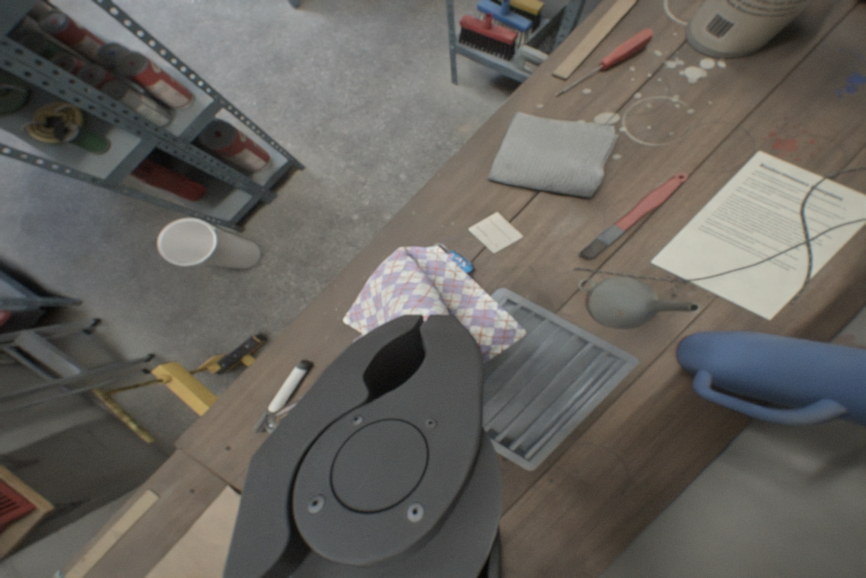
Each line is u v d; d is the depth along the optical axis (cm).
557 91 34.0
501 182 33.0
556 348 31.3
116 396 131.8
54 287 139.1
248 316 129.0
